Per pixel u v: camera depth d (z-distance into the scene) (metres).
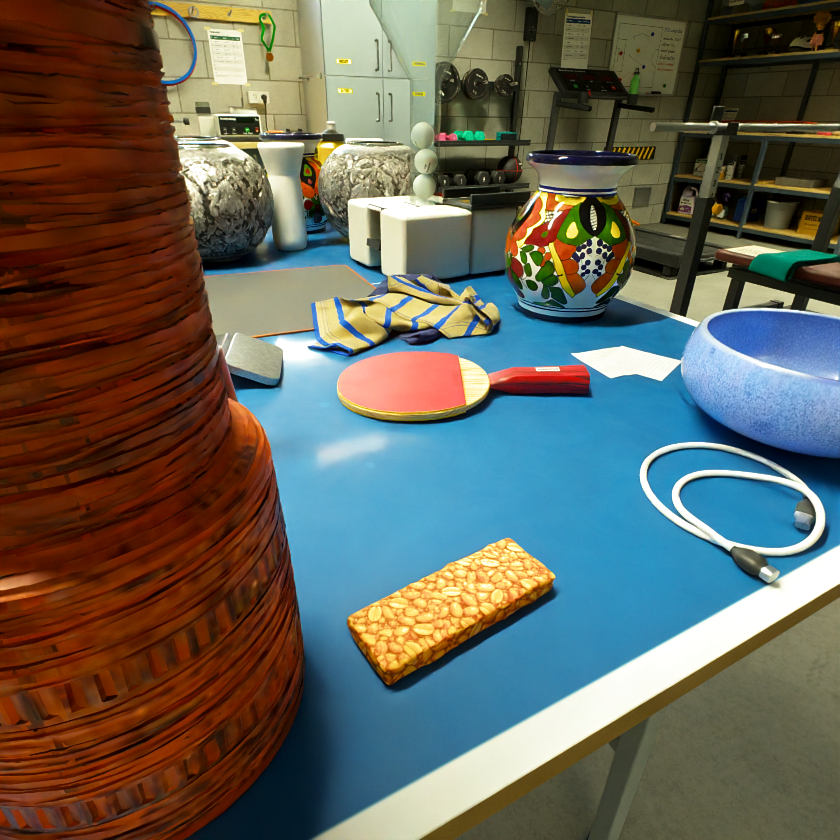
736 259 2.618
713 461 0.465
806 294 2.483
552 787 0.950
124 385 0.153
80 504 0.155
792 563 0.359
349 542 0.371
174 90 3.518
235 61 3.603
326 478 0.436
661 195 5.900
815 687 1.123
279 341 0.695
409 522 0.390
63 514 0.155
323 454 0.466
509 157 4.563
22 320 0.131
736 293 2.769
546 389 0.565
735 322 0.553
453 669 0.287
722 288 3.755
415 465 0.453
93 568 0.156
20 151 0.120
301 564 0.352
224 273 0.985
